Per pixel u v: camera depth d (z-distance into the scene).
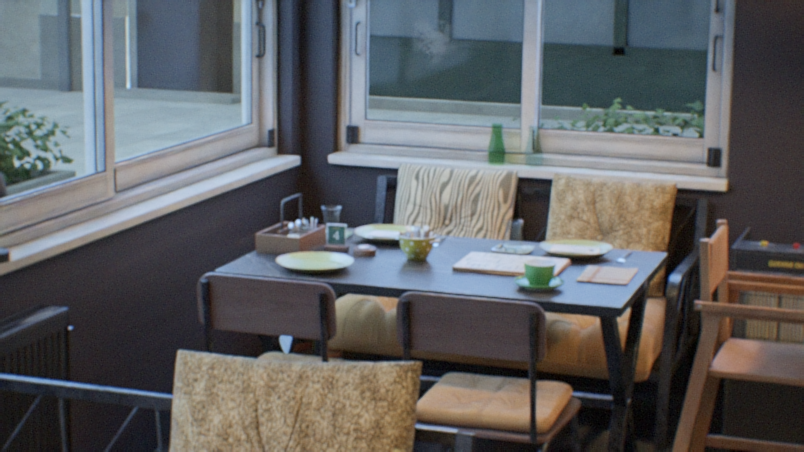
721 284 4.968
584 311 4.593
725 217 5.879
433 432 3.291
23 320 4.408
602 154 6.092
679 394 6.047
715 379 5.087
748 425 5.491
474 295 4.685
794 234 5.811
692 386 4.692
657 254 5.238
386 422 3.190
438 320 4.347
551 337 5.407
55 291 4.734
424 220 6.005
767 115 5.770
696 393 4.689
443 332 4.352
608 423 5.966
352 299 5.661
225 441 3.253
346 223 6.358
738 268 5.411
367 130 6.336
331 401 3.215
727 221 5.880
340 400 3.212
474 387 4.711
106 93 5.057
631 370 5.020
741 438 5.506
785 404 5.438
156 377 5.366
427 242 5.066
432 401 4.519
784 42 5.708
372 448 3.180
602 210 5.814
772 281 4.976
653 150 6.032
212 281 4.537
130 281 5.151
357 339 5.616
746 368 4.713
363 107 6.325
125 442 5.200
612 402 4.992
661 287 5.764
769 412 5.460
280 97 6.248
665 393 5.384
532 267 4.721
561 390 4.648
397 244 5.330
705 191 5.887
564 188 5.900
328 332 4.465
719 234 4.802
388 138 6.314
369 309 5.617
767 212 5.828
